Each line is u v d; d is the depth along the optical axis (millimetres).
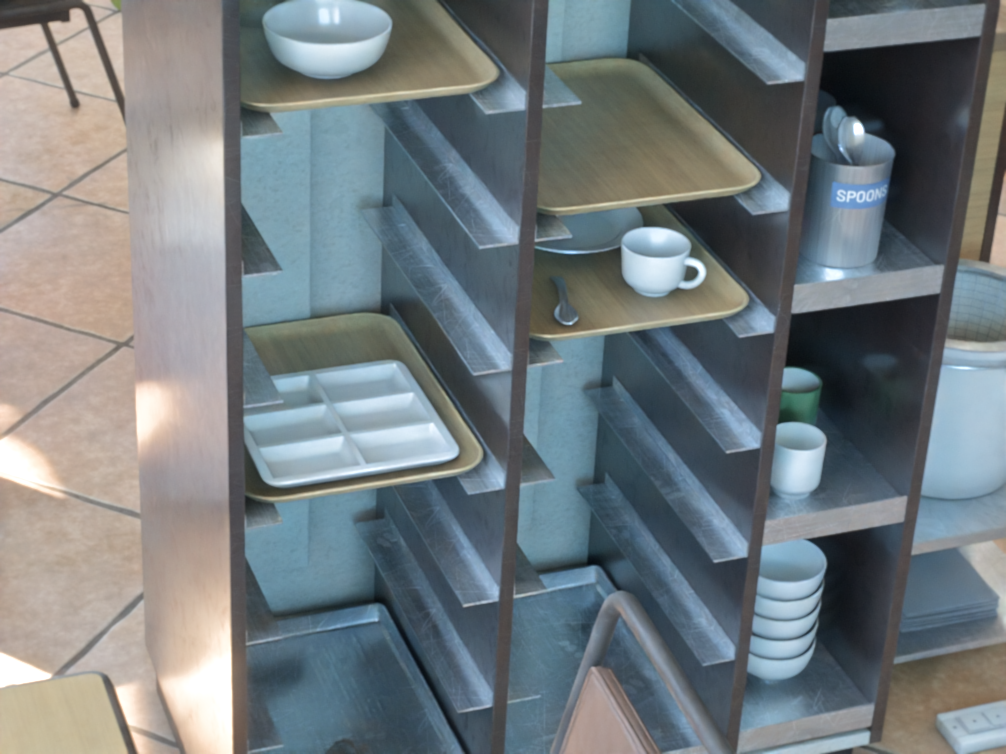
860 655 3132
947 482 3241
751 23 2682
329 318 3013
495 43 2537
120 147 4856
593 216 2958
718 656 2982
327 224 3017
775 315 2732
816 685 3153
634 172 2716
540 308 2753
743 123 2743
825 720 3094
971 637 3348
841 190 2726
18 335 4148
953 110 2714
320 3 2569
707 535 2935
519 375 2639
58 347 4117
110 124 4955
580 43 3017
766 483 2850
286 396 2850
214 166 2420
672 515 3113
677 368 2977
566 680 3195
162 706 3251
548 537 3403
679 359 2997
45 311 4229
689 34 2853
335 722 3092
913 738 3272
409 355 2954
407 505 2962
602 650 2059
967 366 3125
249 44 2580
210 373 2583
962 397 3155
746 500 2881
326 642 3244
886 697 3110
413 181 2889
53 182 4696
